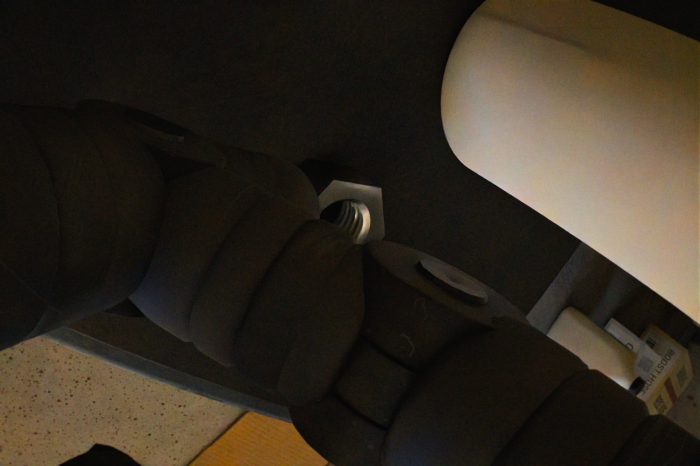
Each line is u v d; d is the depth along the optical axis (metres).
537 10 0.175
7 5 0.117
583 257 1.382
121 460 0.067
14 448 1.077
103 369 1.117
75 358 1.070
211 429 1.351
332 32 0.168
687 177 0.127
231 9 0.149
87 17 0.130
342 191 0.176
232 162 0.064
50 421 1.100
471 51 0.185
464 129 0.195
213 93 0.158
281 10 0.156
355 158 0.194
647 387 1.775
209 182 0.052
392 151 0.200
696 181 0.125
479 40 0.184
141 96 0.148
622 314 1.686
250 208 0.052
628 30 0.153
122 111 0.058
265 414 0.236
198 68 0.152
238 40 0.155
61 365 1.059
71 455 1.168
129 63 0.142
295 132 0.178
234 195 0.051
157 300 0.050
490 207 0.240
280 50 0.162
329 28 0.167
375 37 0.176
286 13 0.158
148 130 0.054
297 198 0.072
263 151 0.175
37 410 1.071
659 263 0.142
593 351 1.343
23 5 0.119
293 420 0.051
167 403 1.244
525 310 0.293
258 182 0.067
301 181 0.074
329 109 0.180
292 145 0.179
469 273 0.253
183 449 1.336
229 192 0.052
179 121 0.157
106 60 0.138
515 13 0.178
